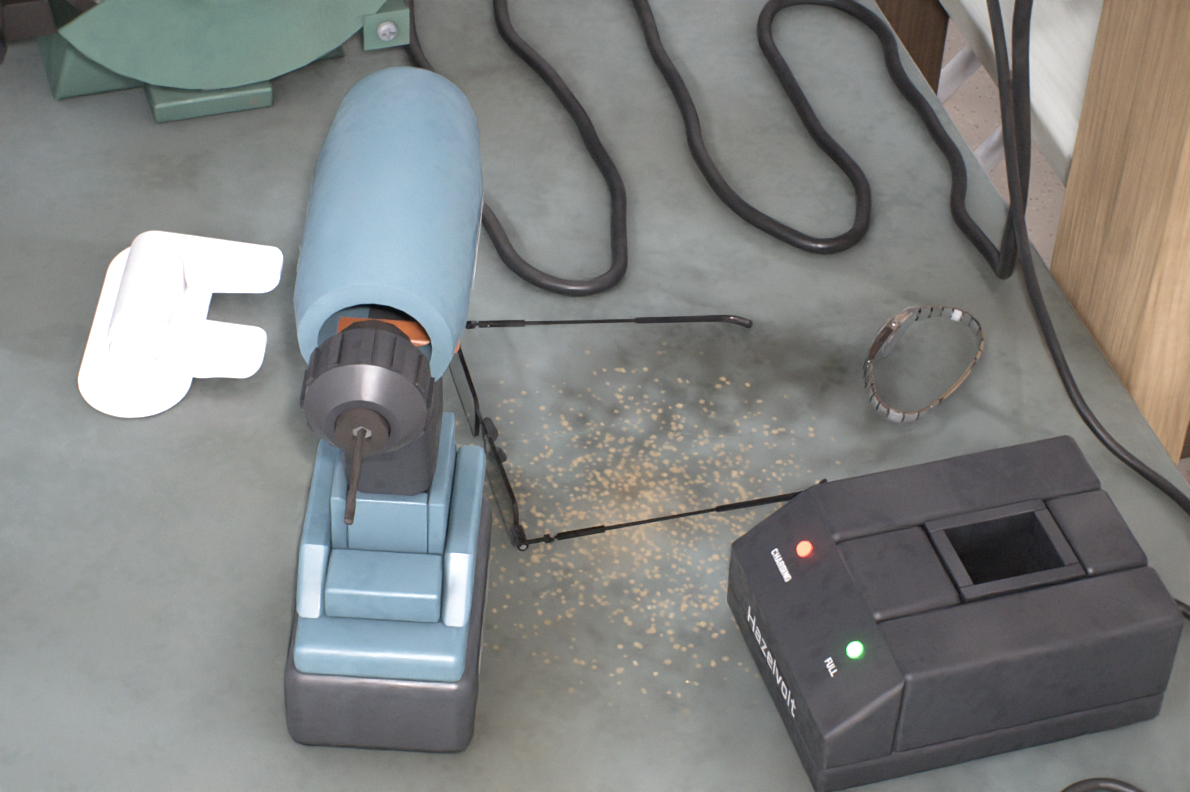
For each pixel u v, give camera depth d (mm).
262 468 1242
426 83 1053
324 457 1144
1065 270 1360
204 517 1219
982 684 1099
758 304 1336
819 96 1456
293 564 1201
